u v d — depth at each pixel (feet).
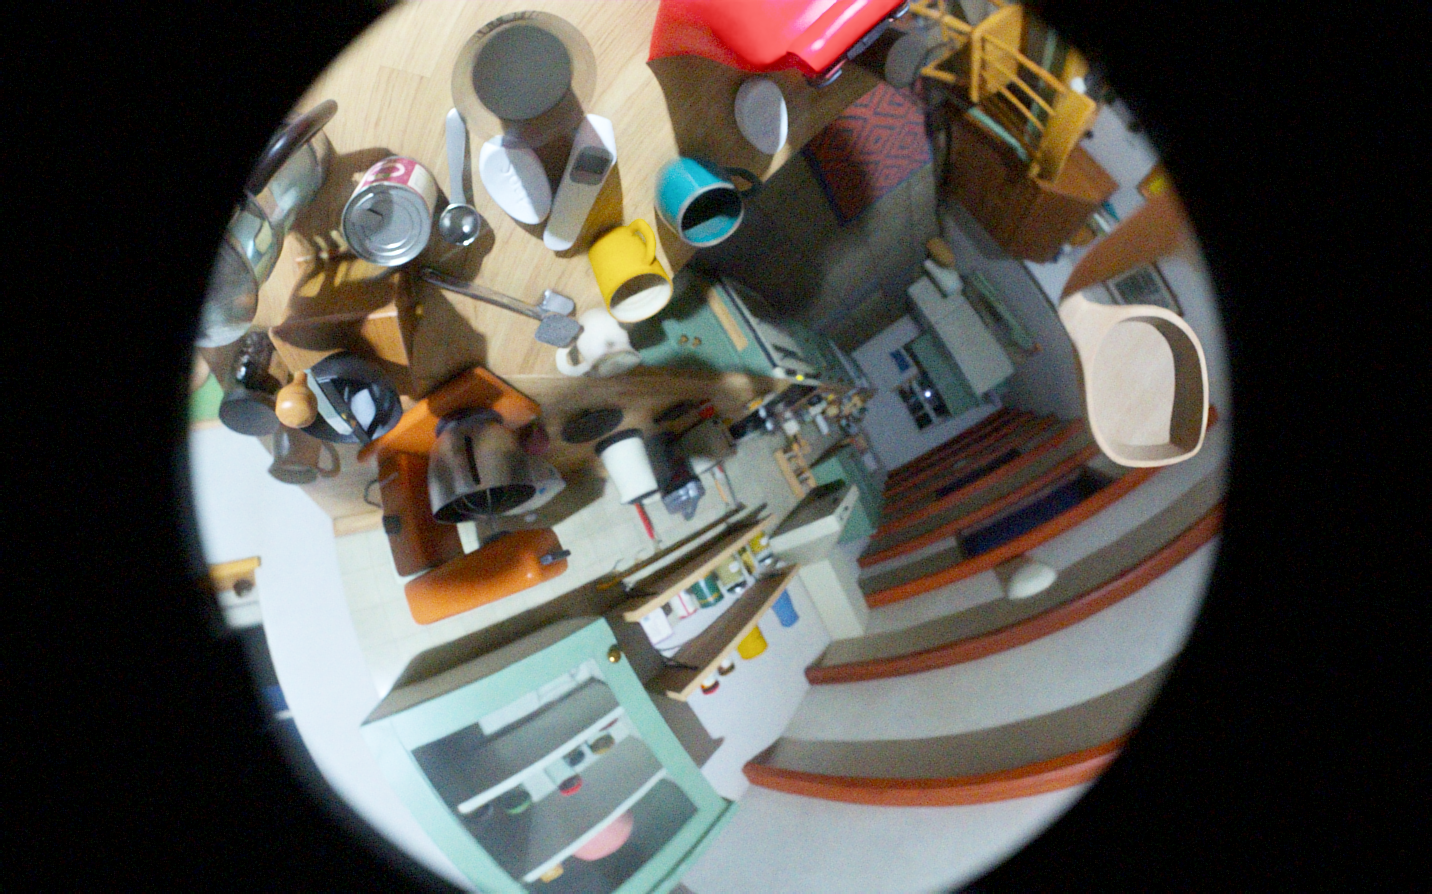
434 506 1.077
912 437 16.226
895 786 1.444
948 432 14.854
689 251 1.339
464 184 0.568
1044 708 1.240
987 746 1.361
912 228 7.041
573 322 1.160
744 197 0.867
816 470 7.962
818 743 2.781
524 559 1.126
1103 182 1.558
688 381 2.798
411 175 0.393
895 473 16.417
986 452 9.620
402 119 0.300
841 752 2.441
